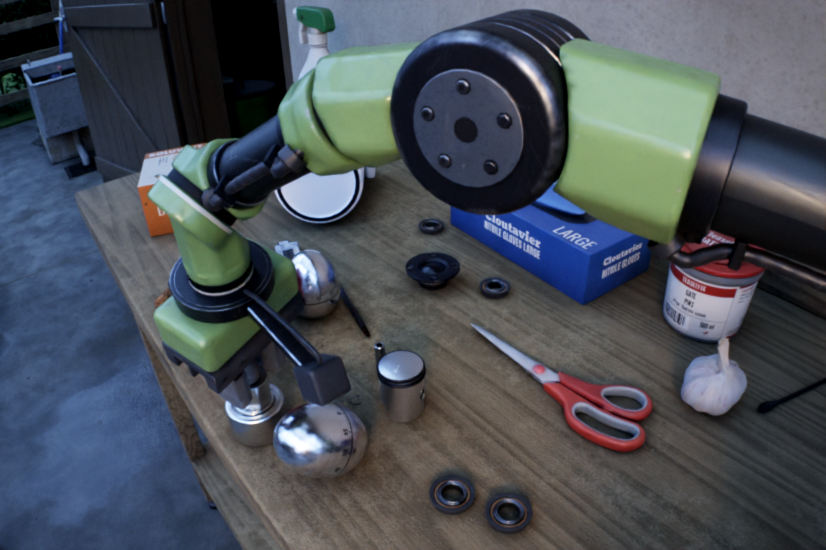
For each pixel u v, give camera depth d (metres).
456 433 0.487
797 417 0.467
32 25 4.369
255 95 2.905
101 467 1.519
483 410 0.508
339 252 0.754
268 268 0.387
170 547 1.306
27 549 1.268
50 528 1.330
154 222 0.805
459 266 0.673
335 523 0.414
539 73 0.170
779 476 0.415
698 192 0.164
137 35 2.335
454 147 0.195
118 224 0.856
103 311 2.186
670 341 0.572
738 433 0.460
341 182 0.778
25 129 4.585
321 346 0.594
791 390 0.496
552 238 0.641
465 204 0.204
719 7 0.597
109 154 3.031
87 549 1.285
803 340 0.556
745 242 0.175
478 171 0.194
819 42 0.521
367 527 0.410
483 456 0.464
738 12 0.581
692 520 0.393
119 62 2.536
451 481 0.435
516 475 0.445
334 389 0.344
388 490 0.439
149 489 1.459
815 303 0.585
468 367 0.558
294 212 0.792
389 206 0.862
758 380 0.512
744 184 0.159
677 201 0.165
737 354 0.547
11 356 1.947
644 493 0.419
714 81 0.165
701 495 0.411
